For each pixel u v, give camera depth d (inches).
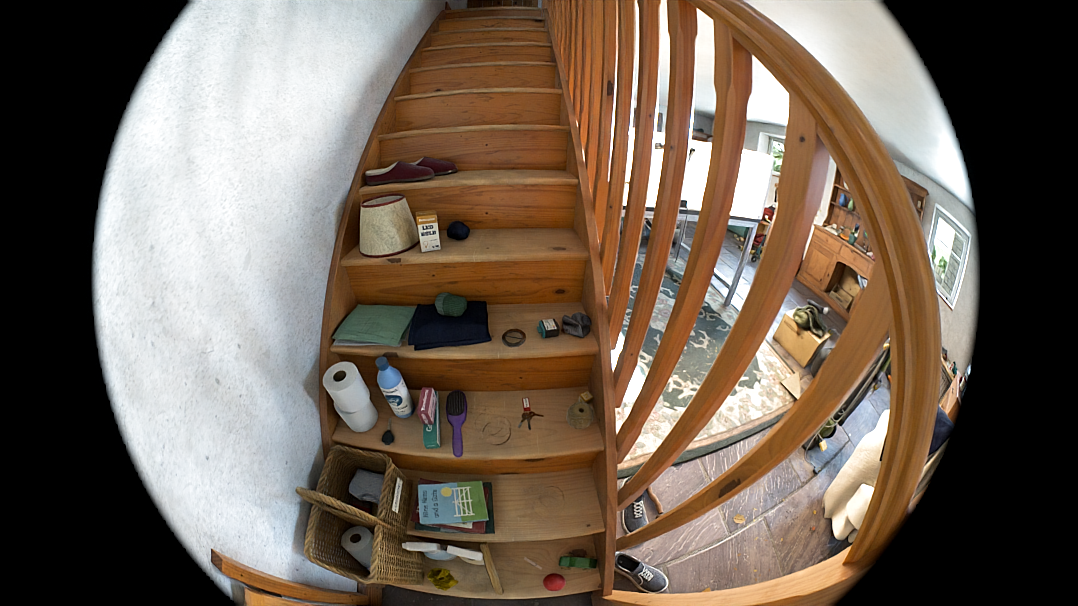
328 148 26.40
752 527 24.79
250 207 15.06
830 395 5.15
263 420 14.38
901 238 2.54
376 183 34.38
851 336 4.68
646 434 47.95
